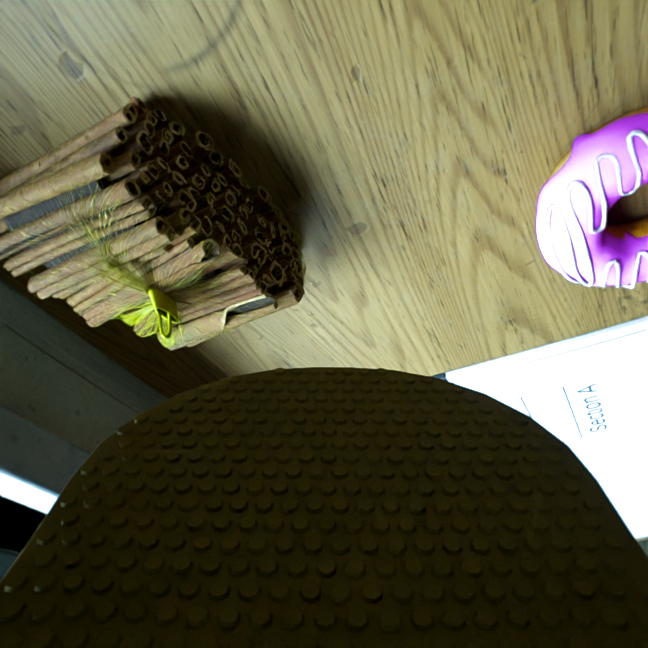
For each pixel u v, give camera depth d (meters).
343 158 0.253
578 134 0.241
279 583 0.071
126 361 0.395
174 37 0.207
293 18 0.202
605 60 0.213
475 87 0.224
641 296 0.332
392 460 0.096
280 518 0.084
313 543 0.078
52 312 0.348
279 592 0.070
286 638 0.064
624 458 0.527
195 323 0.260
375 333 0.365
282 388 0.121
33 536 0.079
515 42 0.208
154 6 0.197
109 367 0.394
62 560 0.075
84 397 0.365
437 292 0.330
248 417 0.110
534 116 0.234
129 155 0.201
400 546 0.077
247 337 0.370
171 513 0.085
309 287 0.327
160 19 0.201
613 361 0.384
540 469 0.094
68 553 0.076
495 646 0.063
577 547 0.077
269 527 0.081
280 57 0.214
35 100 0.228
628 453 0.517
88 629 0.065
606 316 0.349
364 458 0.098
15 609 0.067
